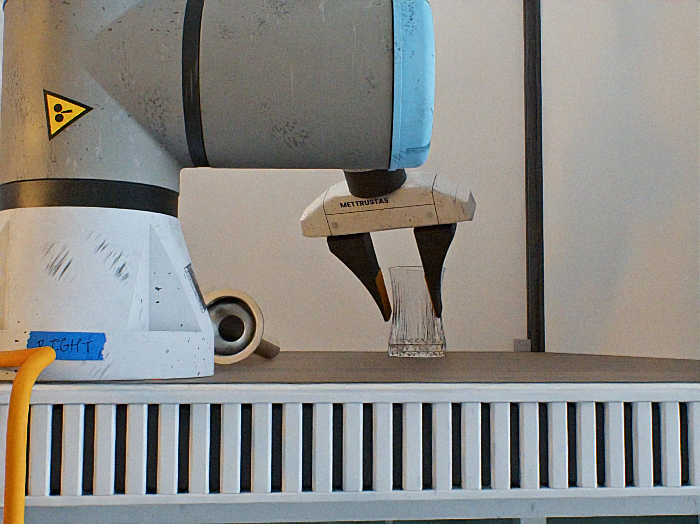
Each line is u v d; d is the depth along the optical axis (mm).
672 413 411
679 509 449
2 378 426
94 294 434
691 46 923
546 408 408
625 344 1068
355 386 426
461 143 1373
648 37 1019
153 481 386
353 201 875
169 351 447
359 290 1339
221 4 467
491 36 1392
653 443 412
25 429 342
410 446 396
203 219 1321
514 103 1387
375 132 467
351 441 394
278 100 458
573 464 407
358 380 444
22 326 426
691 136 920
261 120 462
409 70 455
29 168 453
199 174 1326
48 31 456
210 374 481
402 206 867
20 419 341
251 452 390
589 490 403
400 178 859
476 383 434
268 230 1330
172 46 455
